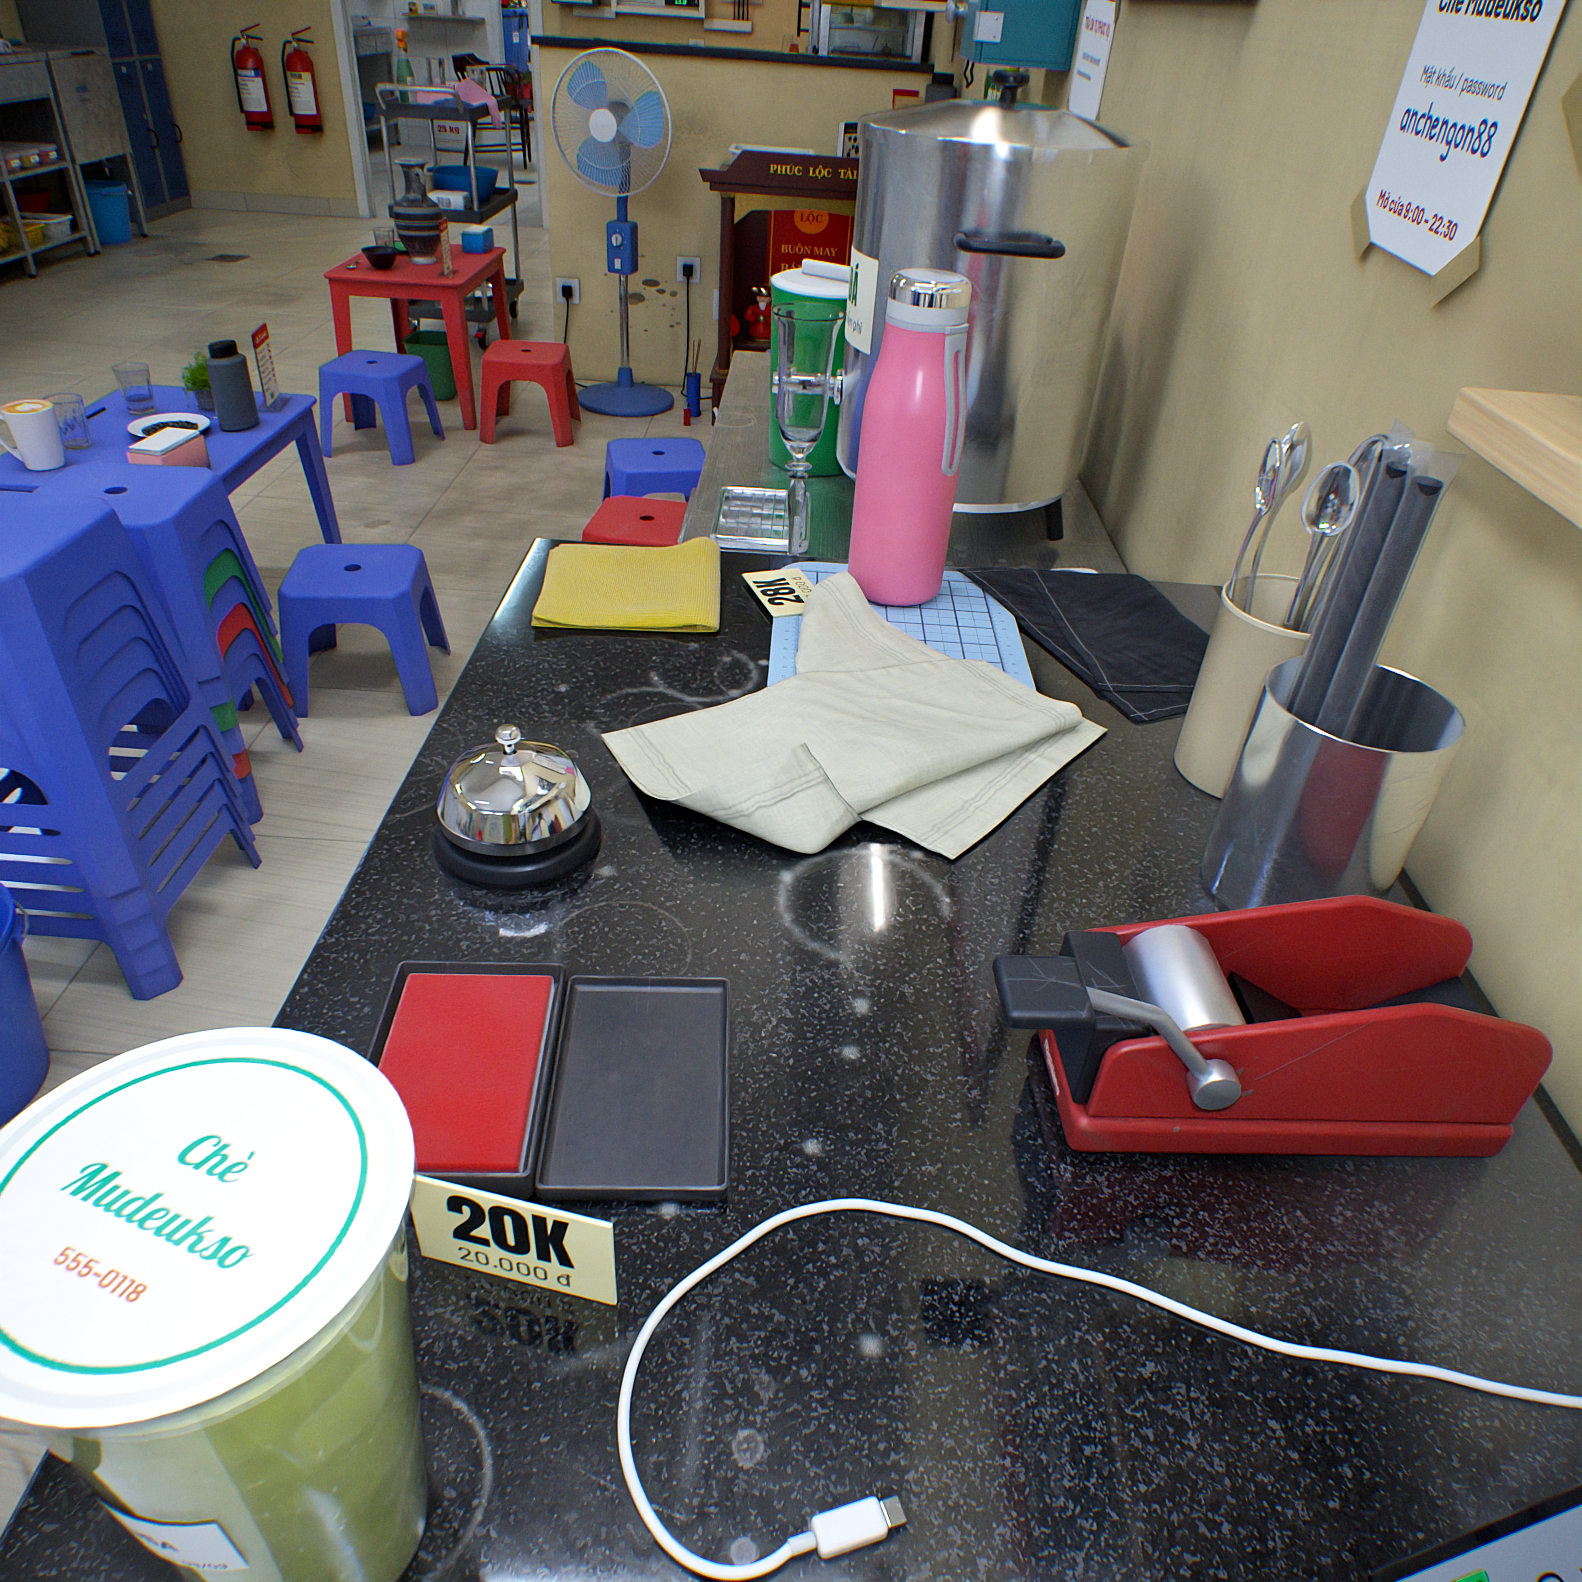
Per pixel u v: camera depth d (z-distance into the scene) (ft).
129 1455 0.710
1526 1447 1.196
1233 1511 1.129
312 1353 0.737
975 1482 1.138
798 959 1.738
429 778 2.062
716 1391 1.197
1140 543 3.745
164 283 16.961
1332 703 1.665
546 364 11.672
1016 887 1.911
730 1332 1.251
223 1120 0.821
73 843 4.926
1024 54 5.257
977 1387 1.217
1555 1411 1.230
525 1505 1.095
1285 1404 1.221
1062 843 2.019
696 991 1.656
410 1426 0.952
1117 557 3.919
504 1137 1.387
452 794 1.806
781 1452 1.151
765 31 20.088
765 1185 1.408
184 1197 0.769
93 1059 5.143
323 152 21.402
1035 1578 1.070
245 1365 0.680
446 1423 1.153
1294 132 2.718
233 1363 0.680
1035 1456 1.162
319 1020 1.580
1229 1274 1.345
